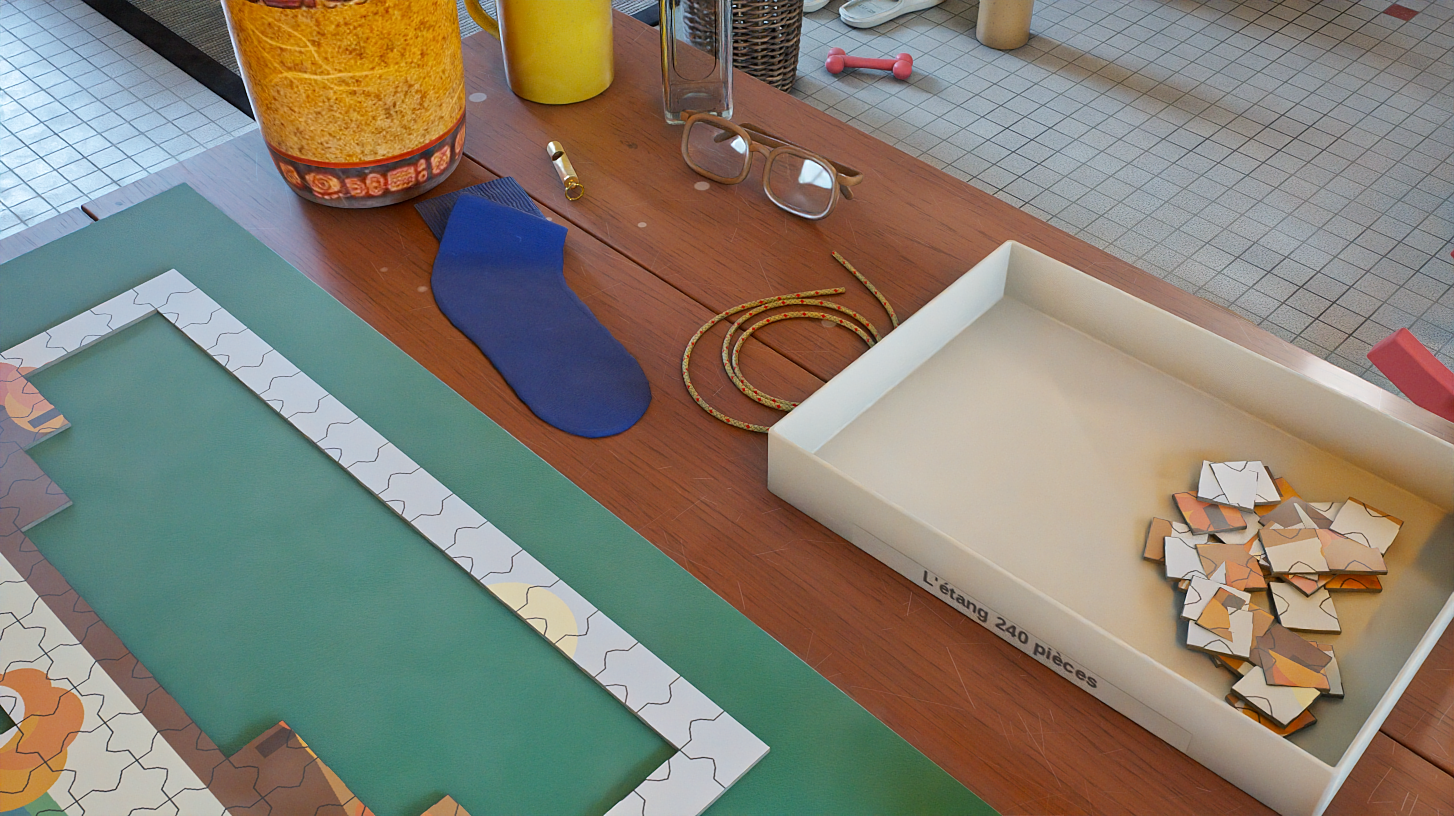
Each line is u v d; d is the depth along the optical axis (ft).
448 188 3.015
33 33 8.426
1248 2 8.614
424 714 2.023
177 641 2.121
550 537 2.269
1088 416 2.464
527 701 2.038
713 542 2.272
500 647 2.109
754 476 2.380
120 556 2.246
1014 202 7.077
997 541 2.253
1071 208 7.036
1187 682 1.899
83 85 7.977
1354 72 7.992
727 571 2.228
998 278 2.664
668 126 3.191
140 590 2.194
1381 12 8.510
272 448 2.423
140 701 2.031
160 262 2.813
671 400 2.520
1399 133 7.522
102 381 2.553
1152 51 8.182
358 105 2.736
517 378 2.555
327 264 2.821
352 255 2.842
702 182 3.025
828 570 2.228
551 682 2.062
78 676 2.064
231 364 2.571
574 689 2.053
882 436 2.431
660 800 1.908
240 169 3.073
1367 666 2.069
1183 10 8.544
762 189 3.005
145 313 2.681
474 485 2.356
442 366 2.592
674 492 2.354
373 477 2.358
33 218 7.030
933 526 2.277
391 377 2.556
